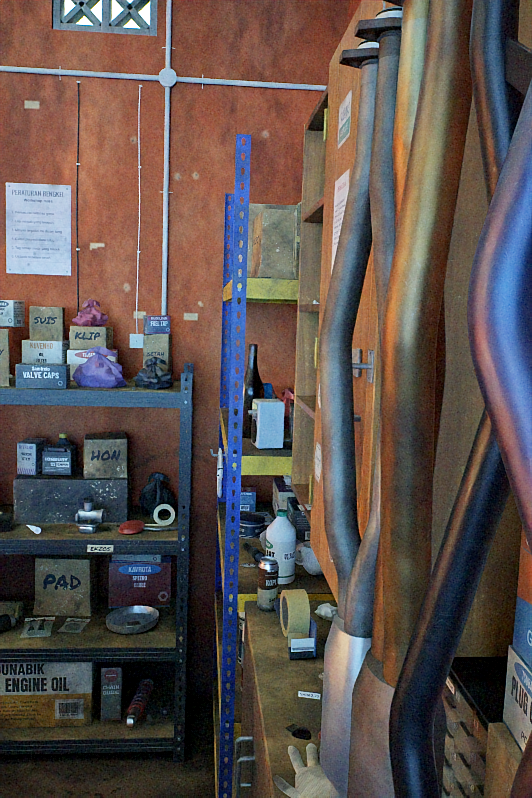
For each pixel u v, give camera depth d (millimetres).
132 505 3055
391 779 672
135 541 2598
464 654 1035
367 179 882
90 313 2807
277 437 2125
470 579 549
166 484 3057
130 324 2968
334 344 927
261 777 1378
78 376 2635
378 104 794
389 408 621
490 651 1038
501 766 870
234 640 2094
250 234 2549
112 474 2787
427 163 596
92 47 2832
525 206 394
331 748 899
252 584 2152
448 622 559
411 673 580
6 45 2804
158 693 2997
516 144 396
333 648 899
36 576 2872
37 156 2861
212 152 2917
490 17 493
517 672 873
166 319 2831
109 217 2912
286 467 2050
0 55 2807
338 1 2891
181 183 2920
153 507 2879
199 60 2871
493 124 498
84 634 2729
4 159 2852
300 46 2898
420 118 607
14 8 2791
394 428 623
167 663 3149
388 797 675
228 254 2969
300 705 1442
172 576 3106
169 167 2909
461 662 1136
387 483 645
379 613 730
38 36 2810
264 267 2242
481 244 416
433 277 595
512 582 1029
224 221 2911
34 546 2567
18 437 2982
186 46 2861
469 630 1032
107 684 2772
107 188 2898
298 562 2243
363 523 1021
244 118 2912
